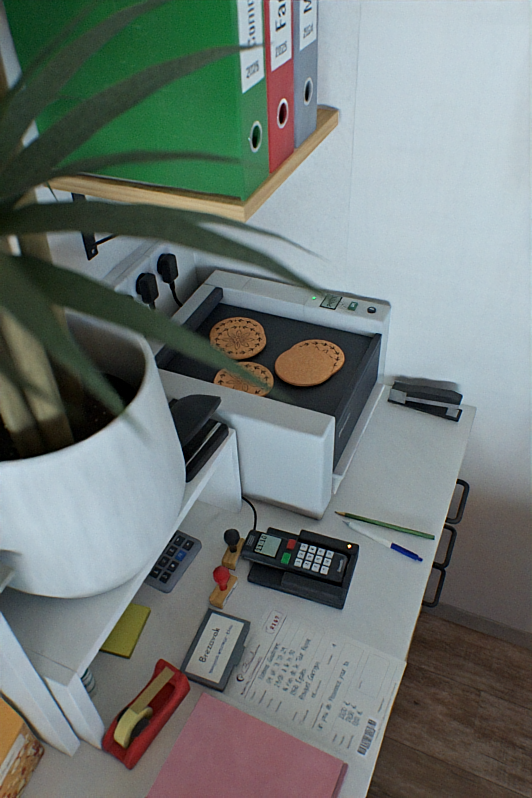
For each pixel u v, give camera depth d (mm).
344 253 1152
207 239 339
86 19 694
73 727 798
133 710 793
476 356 1176
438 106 931
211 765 775
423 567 991
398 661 884
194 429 867
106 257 1032
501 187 967
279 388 1061
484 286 1081
